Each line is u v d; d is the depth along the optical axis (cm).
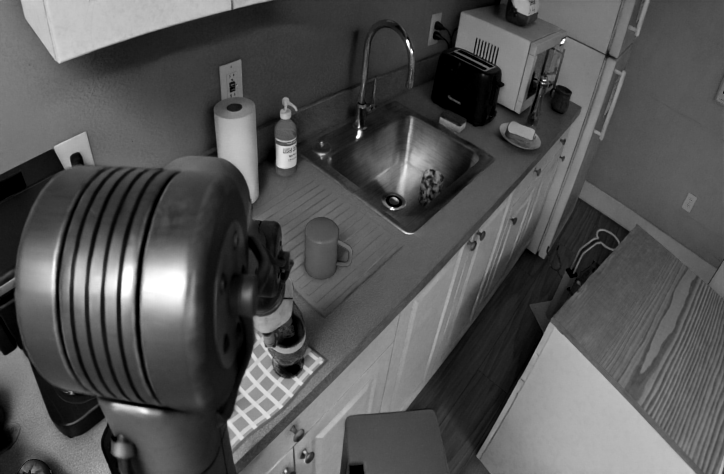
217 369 15.5
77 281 12.7
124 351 13.1
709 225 245.9
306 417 88.1
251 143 104.4
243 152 103.5
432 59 181.6
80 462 60.8
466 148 149.0
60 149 77.2
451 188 129.1
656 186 266.2
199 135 107.2
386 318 93.1
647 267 135.8
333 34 130.4
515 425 140.5
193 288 13.3
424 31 170.5
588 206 307.2
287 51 118.8
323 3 121.0
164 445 16.7
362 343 88.1
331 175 126.1
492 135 158.4
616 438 104.7
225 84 106.1
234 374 18.6
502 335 212.1
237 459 66.9
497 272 196.8
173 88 94.8
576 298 121.2
